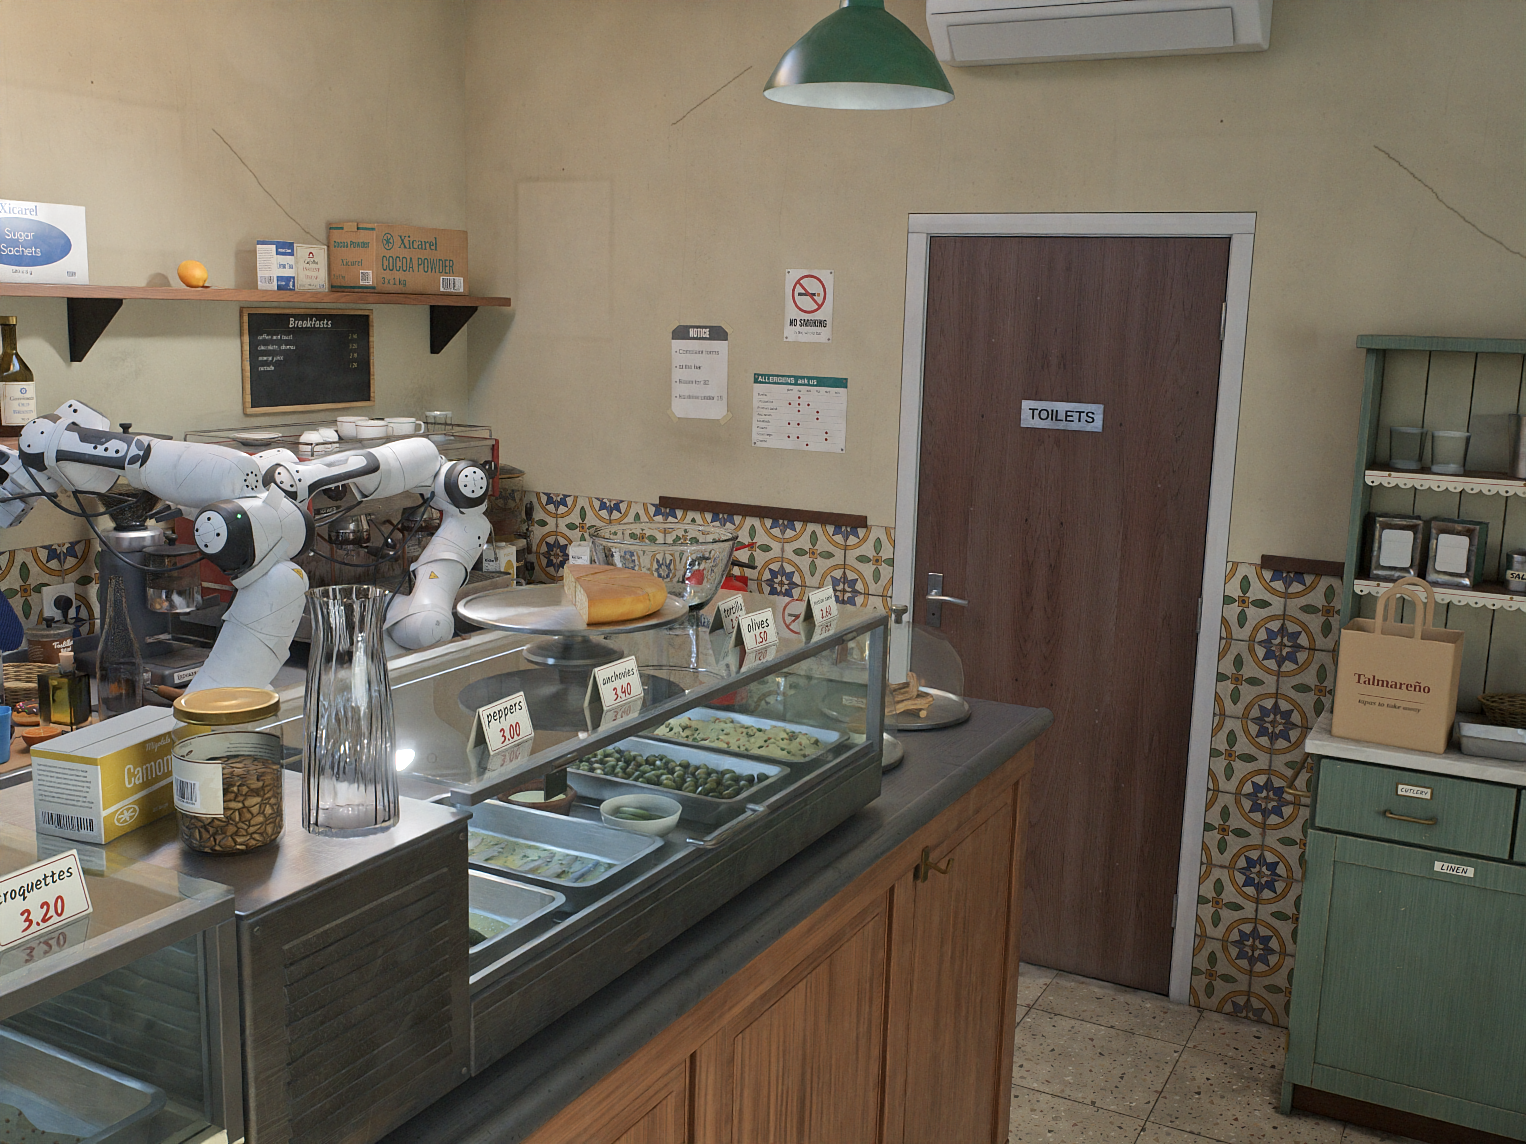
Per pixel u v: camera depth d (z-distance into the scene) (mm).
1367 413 3308
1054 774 4027
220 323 3844
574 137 4425
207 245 3781
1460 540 3312
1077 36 3545
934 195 3930
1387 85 3389
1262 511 3656
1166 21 3429
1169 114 3621
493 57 4518
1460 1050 3184
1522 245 3310
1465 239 3361
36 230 3149
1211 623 3754
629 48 4294
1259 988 3834
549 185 4491
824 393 4163
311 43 4015
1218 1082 3539
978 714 2677
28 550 3424
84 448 2461
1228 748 3780
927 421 4050
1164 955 3957
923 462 4073
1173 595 3805
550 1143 1425
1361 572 3470
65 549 3510
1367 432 3314
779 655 1857
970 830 2509
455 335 4671
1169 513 3779
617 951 1559
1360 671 3202
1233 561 3706
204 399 3825
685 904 1680
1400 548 3372
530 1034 1431
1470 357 3369
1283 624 3672
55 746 1216
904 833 2100
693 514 4424
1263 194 3547
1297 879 3747
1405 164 3395
